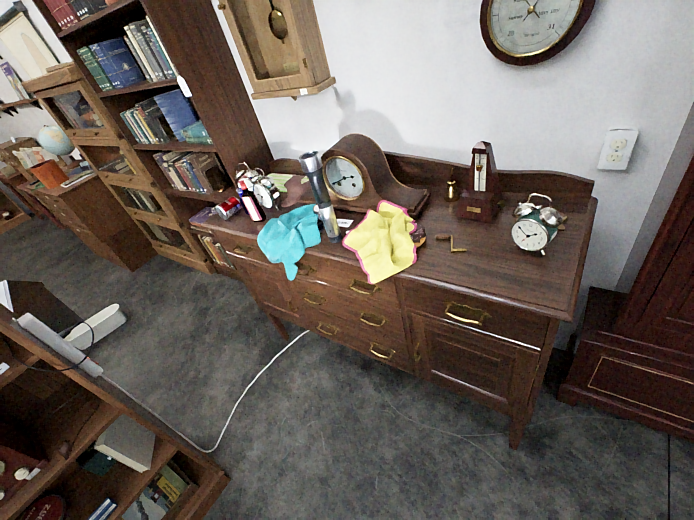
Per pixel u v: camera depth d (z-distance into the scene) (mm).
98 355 2307
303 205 1315
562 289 737
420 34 1021
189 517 1303
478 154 900
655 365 1026
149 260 3153
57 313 2405
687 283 853
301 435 1542
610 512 1100
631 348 1052
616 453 1212
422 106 1165
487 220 960
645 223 976
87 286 3066
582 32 823
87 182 2623
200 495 1347
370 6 1046
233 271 2485
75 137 2366
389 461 1372
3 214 4837
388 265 907
